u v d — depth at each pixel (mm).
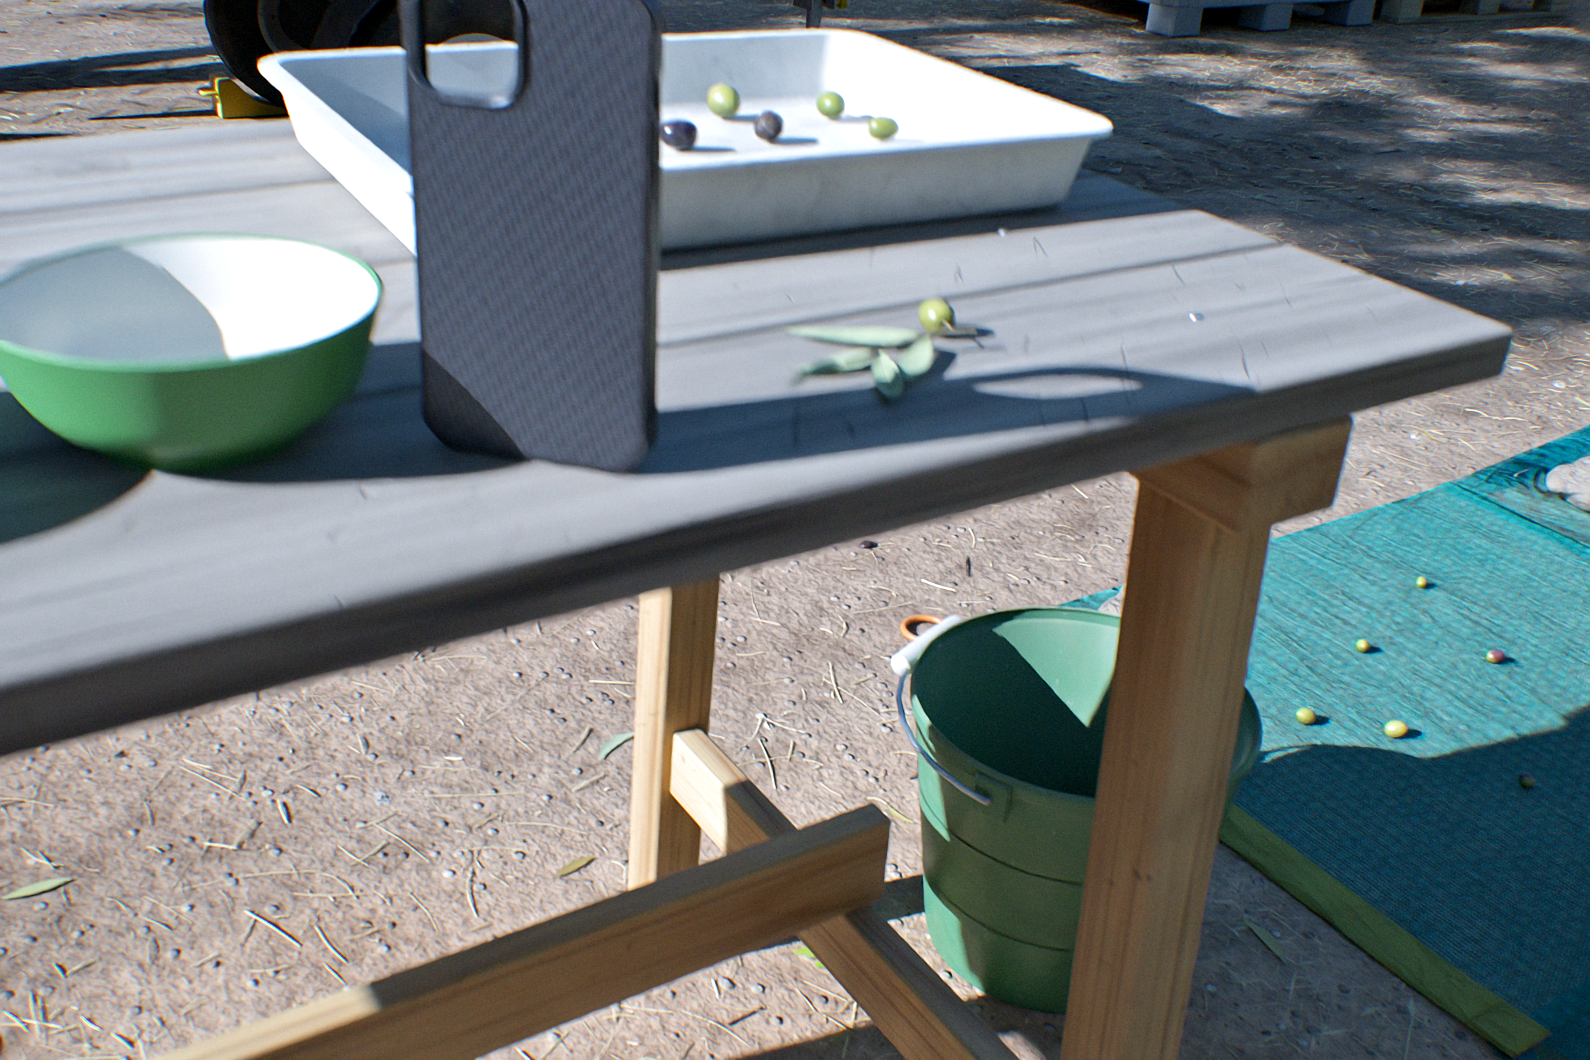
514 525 459
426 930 1354
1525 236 3587
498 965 866
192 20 4993
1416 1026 1318
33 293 500
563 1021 913
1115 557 2050
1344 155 4207
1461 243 3500
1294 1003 1335
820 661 1781
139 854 1420
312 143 780
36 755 1539
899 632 1848
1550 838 1556
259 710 1632
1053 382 585
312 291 536
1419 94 5073
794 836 980
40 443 490
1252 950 1392
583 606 460
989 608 1911
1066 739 1450
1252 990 1347
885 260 707
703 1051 1249
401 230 667
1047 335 631
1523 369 2789
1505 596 2016
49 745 387
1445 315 685
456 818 1493
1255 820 1556
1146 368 604
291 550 438
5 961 1290
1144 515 682
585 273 462
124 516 450
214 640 399
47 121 3751
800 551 498
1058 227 771
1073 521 2135
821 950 1057
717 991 1307
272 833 1456
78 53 4466
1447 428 2515
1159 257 736
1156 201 827
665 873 1266
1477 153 4343
